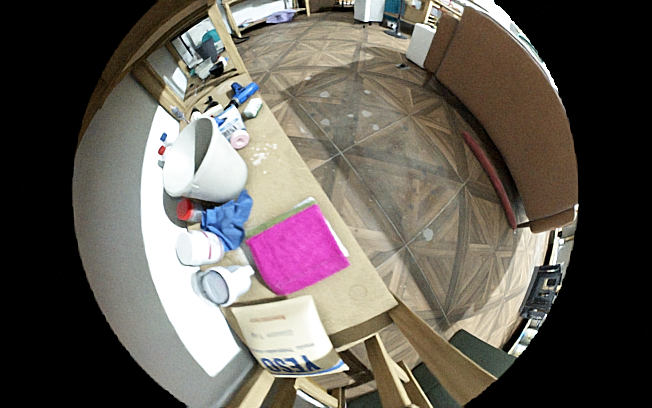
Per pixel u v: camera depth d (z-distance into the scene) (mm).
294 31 1186
